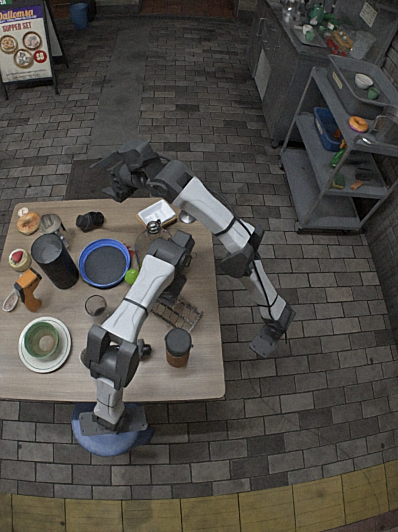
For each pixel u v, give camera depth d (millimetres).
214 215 666
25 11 1944
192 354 966
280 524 1349
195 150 2371
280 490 1430
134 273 1000
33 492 1296
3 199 2025
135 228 1140
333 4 2071
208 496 1395
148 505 1343
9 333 926
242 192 2230
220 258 1981
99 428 832
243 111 2661
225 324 1802
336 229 2178
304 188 2111
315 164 1709
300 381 1693
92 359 558
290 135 2094
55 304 987
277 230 2118
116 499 1342
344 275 2021
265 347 987
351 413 1632
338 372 1732
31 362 884
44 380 880
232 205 2170
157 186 644
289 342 1790
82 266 1042
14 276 1012
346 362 1762
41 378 881
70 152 2258
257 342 991
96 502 1322
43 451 1396
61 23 3303
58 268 883
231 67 3002
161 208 1158
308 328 1835
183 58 3005
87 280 1024
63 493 1317
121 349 523
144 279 603
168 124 2480
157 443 1489
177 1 3823
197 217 692
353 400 1666
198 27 3417
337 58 1520
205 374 943
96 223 1099
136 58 2937
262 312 891
